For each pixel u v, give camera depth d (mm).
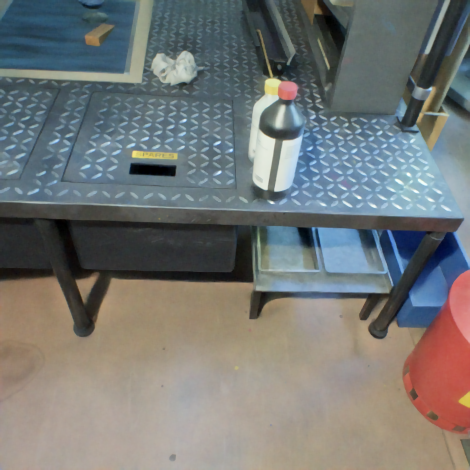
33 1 1454
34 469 1025
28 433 1075
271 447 1112
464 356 982
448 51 1165
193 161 1001
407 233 1546
